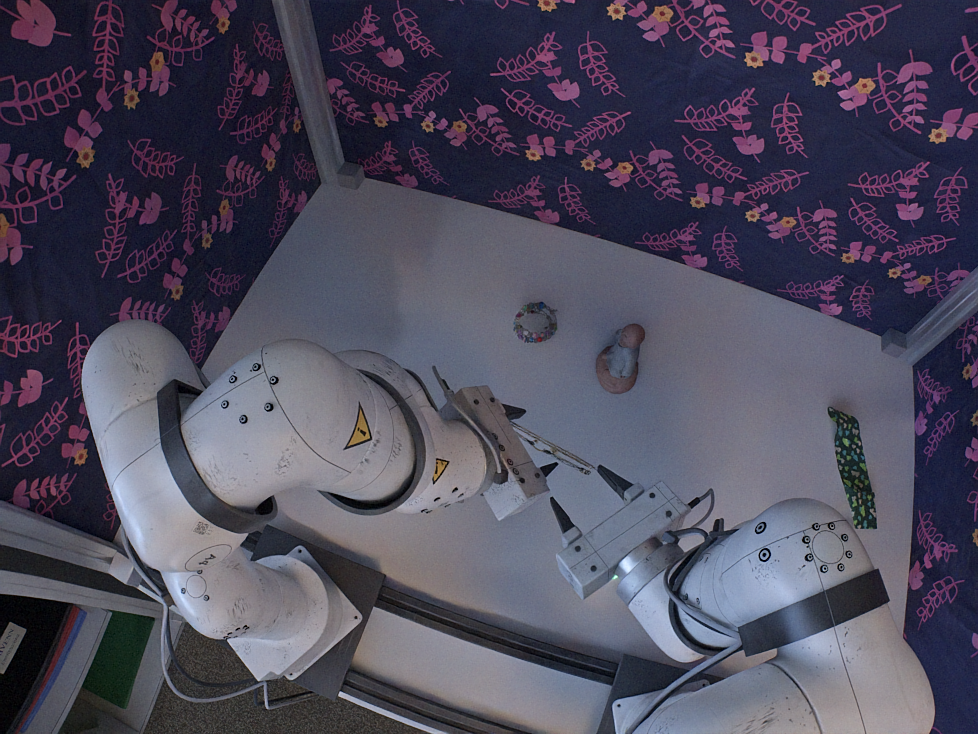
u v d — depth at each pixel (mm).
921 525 715
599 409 833
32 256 472
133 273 639
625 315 910
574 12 627
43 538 540
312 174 999
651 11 589
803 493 771
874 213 700
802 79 583
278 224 948
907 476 779
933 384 792
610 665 637
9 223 433
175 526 254
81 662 932
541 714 634
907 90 526
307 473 280
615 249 975
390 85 830
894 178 635
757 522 302
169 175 644
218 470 256
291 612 529
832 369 871
